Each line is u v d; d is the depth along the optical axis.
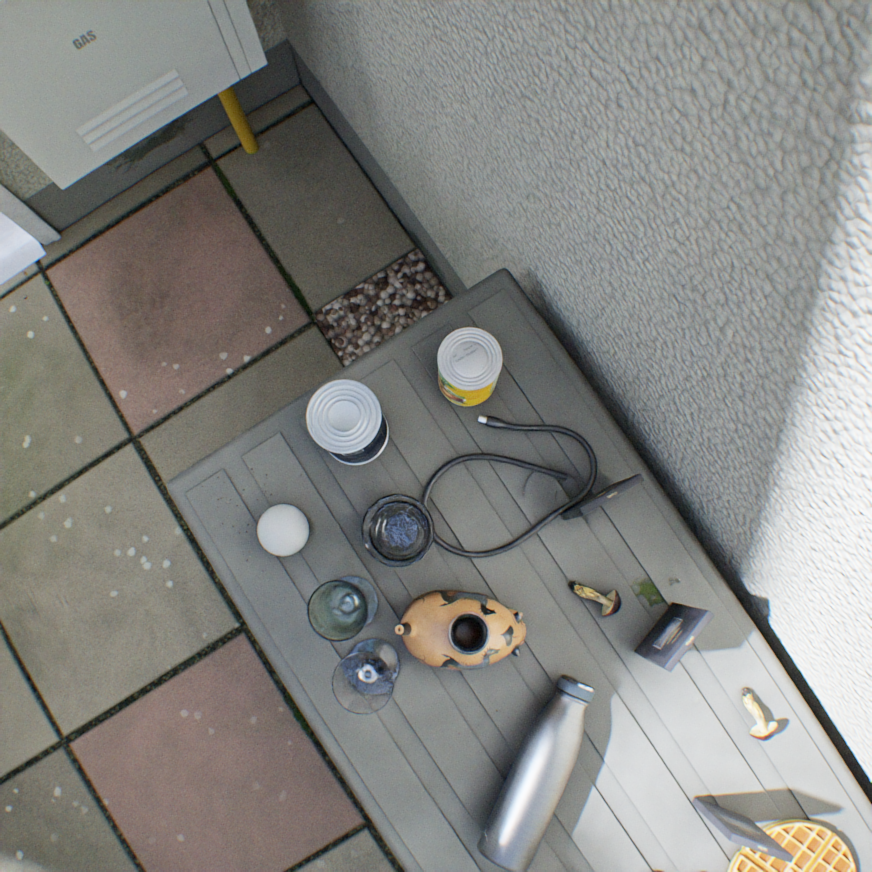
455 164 1.041
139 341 1.582
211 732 1.445
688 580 0.934
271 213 1.626
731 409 0.717
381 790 0.896
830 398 0.550
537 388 0.978
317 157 1.647
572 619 0.931
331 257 1.607
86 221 1.632
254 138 1.594
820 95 0.385
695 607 0.840
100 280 1.608
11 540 1.514
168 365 1.572
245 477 0.966
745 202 0.507
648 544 0.942
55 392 1.566
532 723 0.907
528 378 0.980
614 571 0.937
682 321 0.705
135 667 1.468
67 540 1.512
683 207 0.585
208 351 1.576
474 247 1.209
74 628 1.482
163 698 1.457
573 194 0.756
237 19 1.086
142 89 1.098
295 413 0.979
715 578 0.936
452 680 0.920
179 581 1.496
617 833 0.882
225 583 0.945
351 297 1.596
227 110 1.460
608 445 0.964
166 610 1.486
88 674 1.466
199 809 1.419
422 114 1.037
